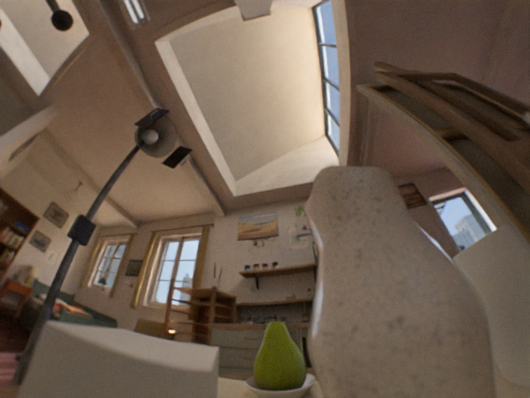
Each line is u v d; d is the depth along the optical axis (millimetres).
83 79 1141
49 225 2131
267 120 2460
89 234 287
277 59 1937
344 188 122
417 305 52
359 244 97
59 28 129
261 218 2582
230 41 1584
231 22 1440
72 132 1570
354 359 54
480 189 180
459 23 722
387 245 85
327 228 129
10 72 735
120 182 2339
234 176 2818
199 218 2923
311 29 1796
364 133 1785
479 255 81
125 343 52
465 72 1055
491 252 72
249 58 1801
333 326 74
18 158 1341
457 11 652
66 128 1505
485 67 918
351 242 103
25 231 1516
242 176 2891
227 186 2461
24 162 1693
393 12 854
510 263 57
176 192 2549
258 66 1909
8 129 1205
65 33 1012
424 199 1980
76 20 1004
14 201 1414
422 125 330
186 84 1628
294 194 2641
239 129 2360
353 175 126
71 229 251
